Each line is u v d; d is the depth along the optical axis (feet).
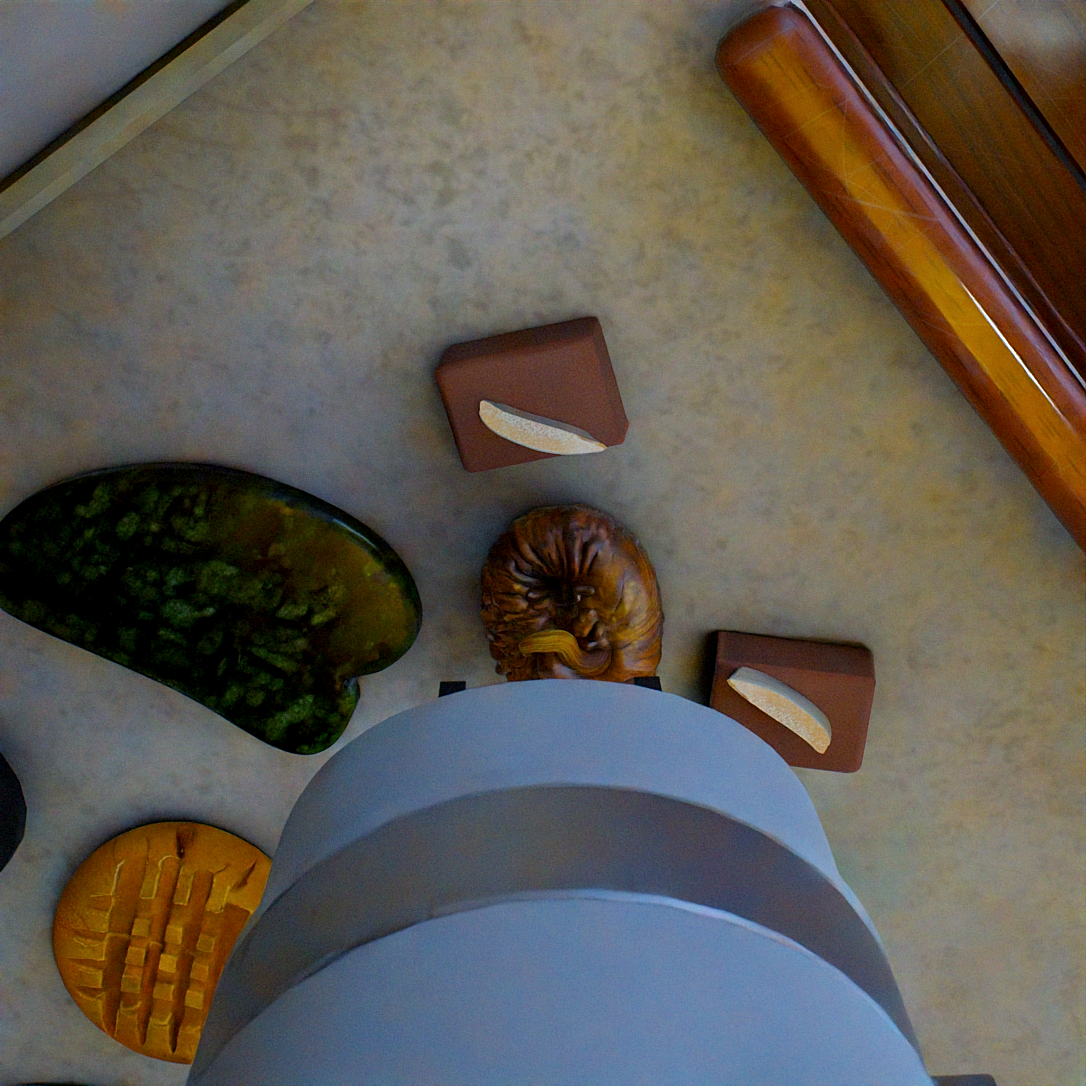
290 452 0.959
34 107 0.768
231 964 0.523
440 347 0.930
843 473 0.935
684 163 0.885
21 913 1.083
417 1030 0.409
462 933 0.445
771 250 0.896
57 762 1.042
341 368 0.939
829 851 0.654
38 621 0.986
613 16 0.863
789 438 0.931
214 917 1.022
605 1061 0.390
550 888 0.462
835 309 0.904
